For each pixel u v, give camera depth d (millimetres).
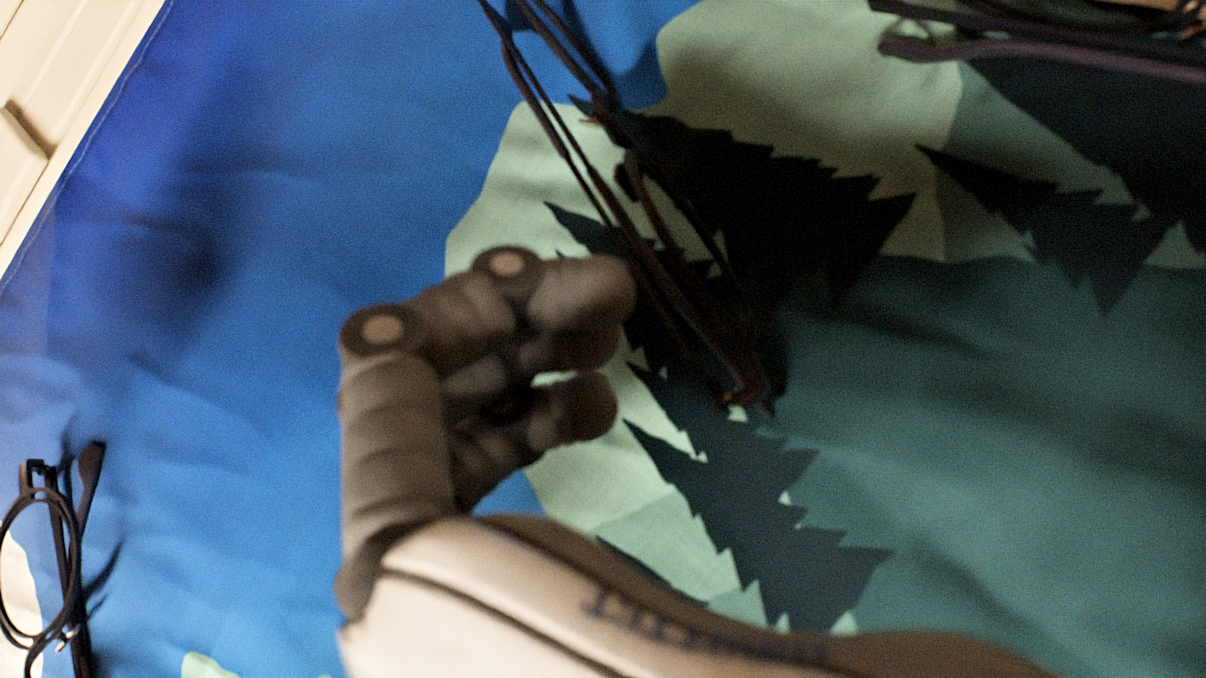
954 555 204
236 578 295
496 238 272
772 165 238
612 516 242
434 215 283
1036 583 196
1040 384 202
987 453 205
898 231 221
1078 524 195
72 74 380
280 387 300
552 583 101
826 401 222
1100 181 201
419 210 286
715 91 248
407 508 117
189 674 297
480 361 161
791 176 235
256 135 324
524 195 270
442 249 280
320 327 296
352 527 116
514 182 272
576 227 260
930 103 220
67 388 347
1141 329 195
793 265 231
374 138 299
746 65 246
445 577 103
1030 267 207
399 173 292
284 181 314
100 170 359
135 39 365
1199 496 186
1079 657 190
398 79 299
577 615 99
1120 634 188
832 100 234
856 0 234
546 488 251
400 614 105
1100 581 191
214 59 340
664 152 252
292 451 293
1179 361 191
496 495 258
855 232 226
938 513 207
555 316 153
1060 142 204
